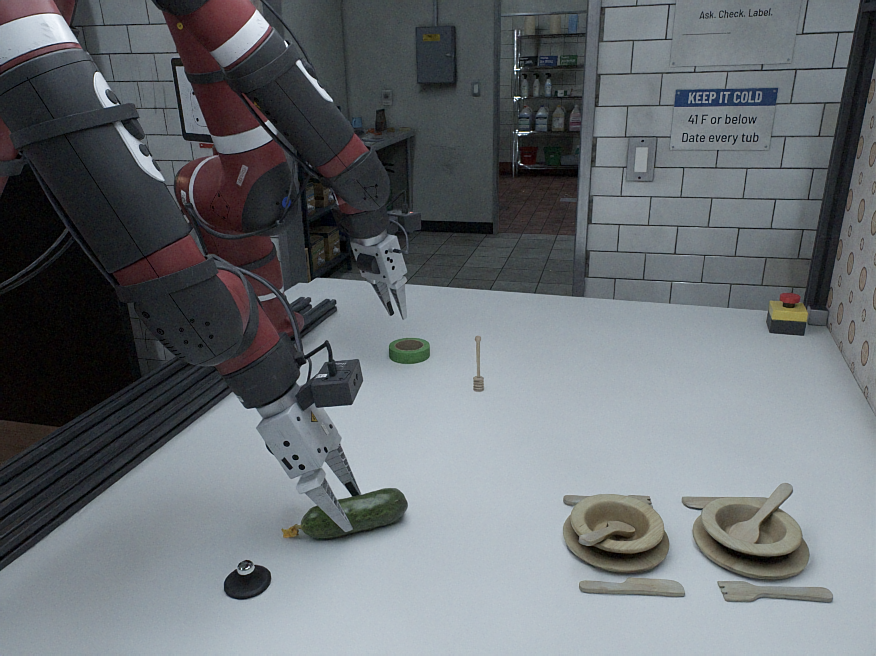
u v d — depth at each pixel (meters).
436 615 0.801
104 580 0.870
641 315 1.680
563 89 8.637
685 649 0.749
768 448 1.115
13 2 0.590
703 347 1.493
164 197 0.662
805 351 1.462
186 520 0.977
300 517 0.976
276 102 0.995
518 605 0.812
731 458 1.090
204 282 0.681
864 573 0.852
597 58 1.838
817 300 1.619
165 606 0.826
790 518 0.892
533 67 8.633
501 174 9.142
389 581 0.854
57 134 0.609
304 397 0.865
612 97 1.867
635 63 1.825
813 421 1.192
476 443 1.148
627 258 2.008
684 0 1.746
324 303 1.730
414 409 1.263
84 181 0.624
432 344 1.544
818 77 1.737
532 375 1.384
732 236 1.917
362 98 6.026
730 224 1.907
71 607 0.830
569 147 8.862
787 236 1.883
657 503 0.987
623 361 1.436
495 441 1.153
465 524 0.952
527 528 0.941
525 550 0.900
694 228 1.933
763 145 1.817
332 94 5.741
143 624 0.801
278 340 0.857
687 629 0.775
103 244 0.647
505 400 1.287
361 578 0.860
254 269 1.456
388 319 1.696
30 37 0.596
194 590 0.849
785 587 0.822
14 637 0.790
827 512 0.962
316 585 0.851
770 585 0.835
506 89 8.802
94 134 0.621
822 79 1.737
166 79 2.164
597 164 1.937
